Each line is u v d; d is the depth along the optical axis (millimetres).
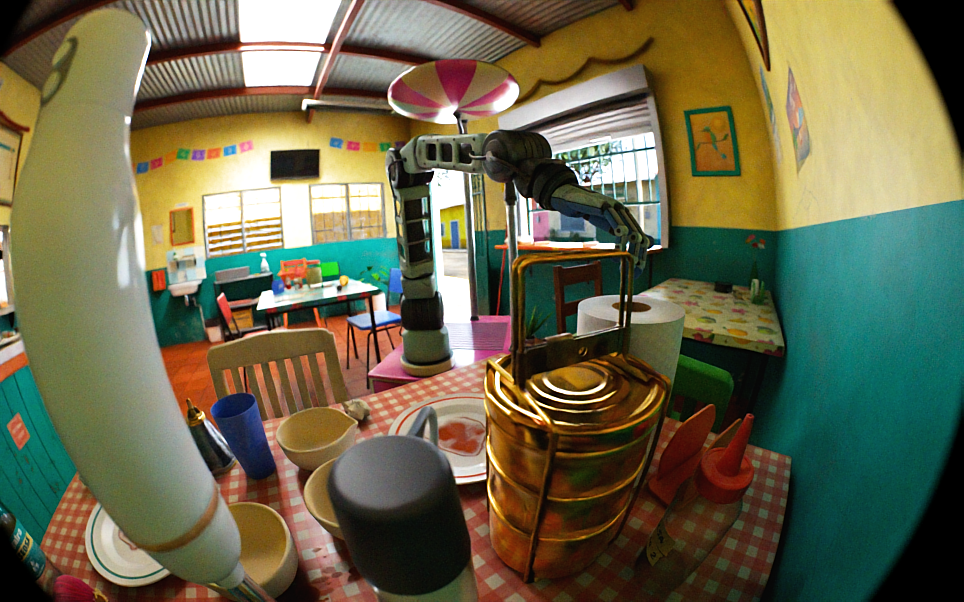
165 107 1901
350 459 111
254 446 295
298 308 1622
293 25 1550
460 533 103
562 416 158
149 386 58
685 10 989
